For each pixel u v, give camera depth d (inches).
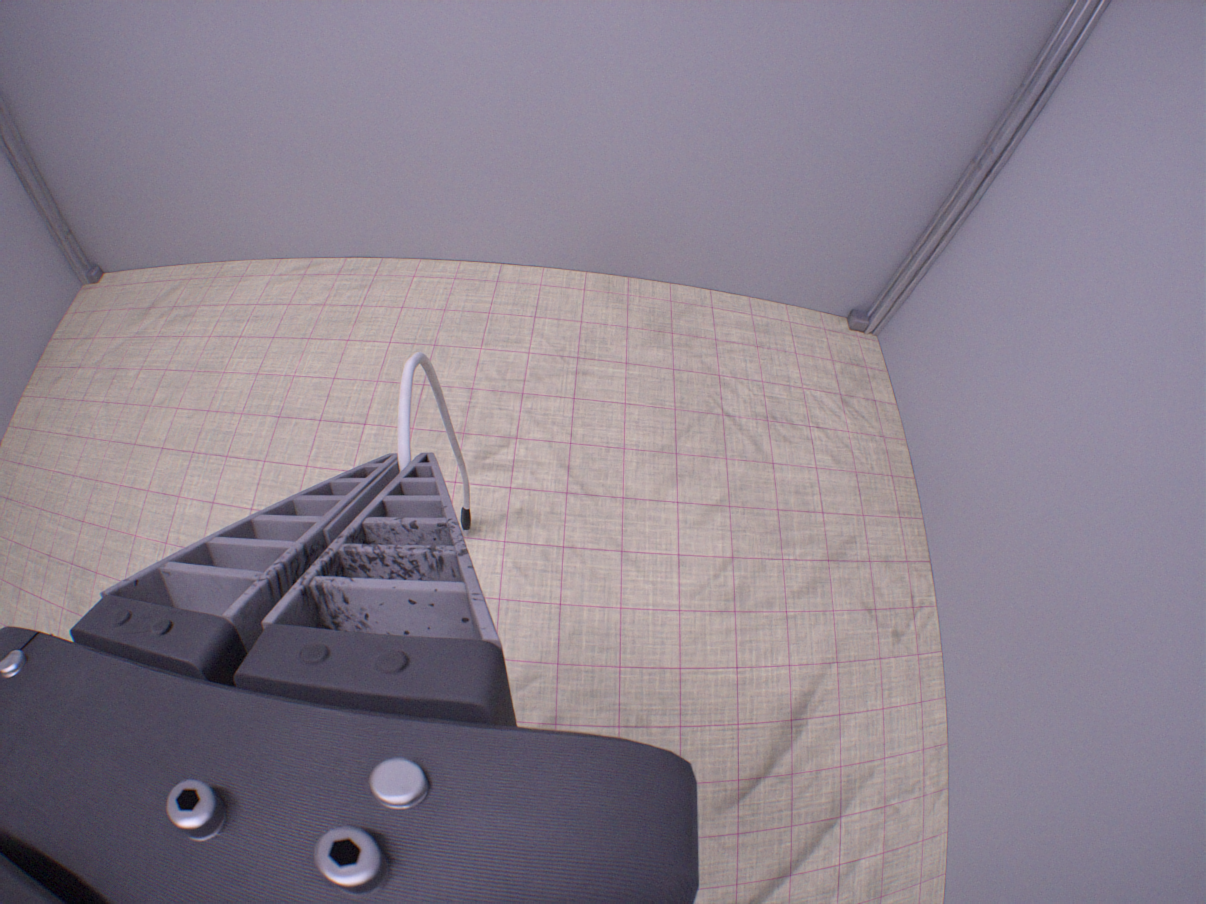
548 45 12.13
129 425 13.90
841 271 20.32
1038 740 10.76
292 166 14.69
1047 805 9.49
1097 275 10.30
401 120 13.95
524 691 13.56
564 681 13.90
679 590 15.73
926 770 14.11
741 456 18.27
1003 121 12.34
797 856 12.36
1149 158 7.48
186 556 3.31
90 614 2.21
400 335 17.95
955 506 16.79
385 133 14.31
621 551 15.96
